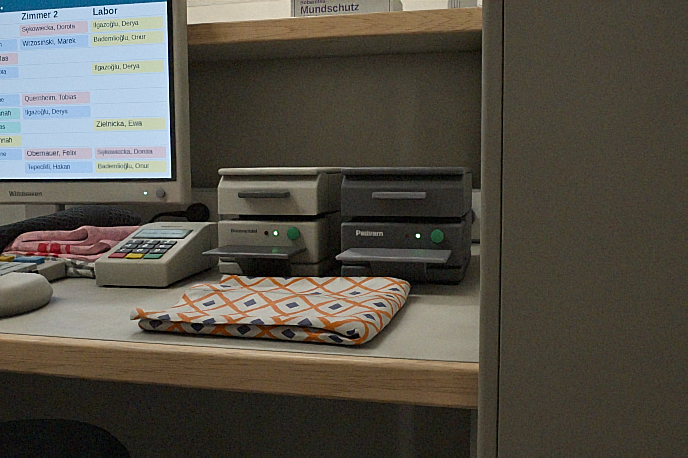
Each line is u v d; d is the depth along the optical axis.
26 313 0.624
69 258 0.829
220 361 0.494
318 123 1.241
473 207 1.128
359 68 1.215
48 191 1.062
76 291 0.732
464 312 0.619
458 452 1.239
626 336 0.340
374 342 0.518
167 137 1.016
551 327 0.348
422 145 1.202
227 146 1.286
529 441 0.356
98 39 1.021
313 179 0.788
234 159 1.285
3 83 1.056
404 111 1.204
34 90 1.048
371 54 1.197
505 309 0.352
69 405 1.422
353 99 1.222
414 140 1.204
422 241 0.754
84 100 1.034
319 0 1.204
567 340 0.346
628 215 0.334
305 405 1.299
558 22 0.333
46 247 0.842
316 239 0.784
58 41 1.033
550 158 0.340
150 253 0.765
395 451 1.266
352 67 1.217
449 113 1.186
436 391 0.459
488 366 0.357
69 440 0.965
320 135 1.242
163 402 1.369
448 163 1.194
